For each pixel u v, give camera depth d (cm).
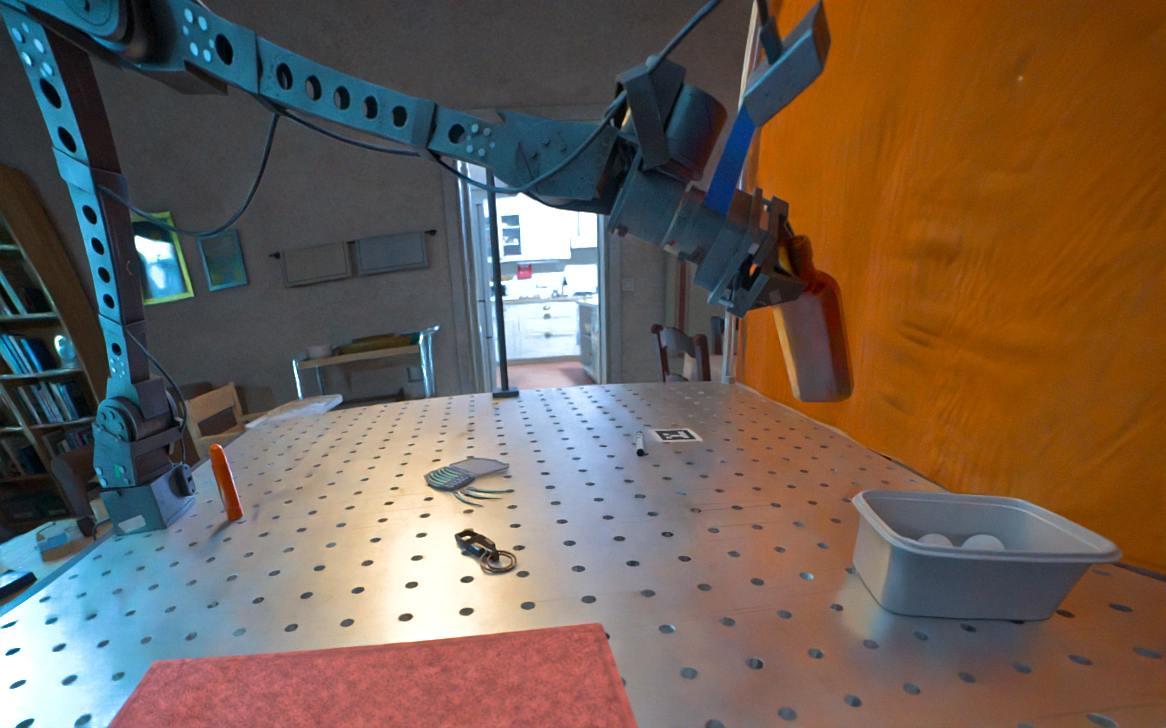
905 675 32.8
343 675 36.6
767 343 102.3
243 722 32.6
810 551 48.5
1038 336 46.9
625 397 108.3
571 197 37.3
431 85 236.3
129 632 43.2
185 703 34.2
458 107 242.5
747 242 34.5
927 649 34.8
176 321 282.8
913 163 58.9
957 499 42.8
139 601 48.0
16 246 233.9
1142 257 40.3
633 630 39.8
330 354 271.3
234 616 44.6
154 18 36.8
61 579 53.8
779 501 58.9
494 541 53.9
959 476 58.5
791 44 26.8
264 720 32.8
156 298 272.5
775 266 37.6
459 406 109.4
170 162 241.8
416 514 61.1
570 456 75.7
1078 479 45.0
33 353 262.9
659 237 38.9
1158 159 39.7
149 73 38.9
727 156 32.5
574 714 32.3
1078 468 44.9
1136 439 41.1
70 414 280.6
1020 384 49.0
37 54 39.7
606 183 41.7
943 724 28.7
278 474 79.7
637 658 37.0
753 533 52.3
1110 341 42.1
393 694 34.7
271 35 221.8
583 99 245.1
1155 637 33.9
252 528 61.7
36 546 184.0
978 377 54.1
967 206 53.5
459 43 228.7
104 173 43.7
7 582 149.7
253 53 36.3
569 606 43.1
